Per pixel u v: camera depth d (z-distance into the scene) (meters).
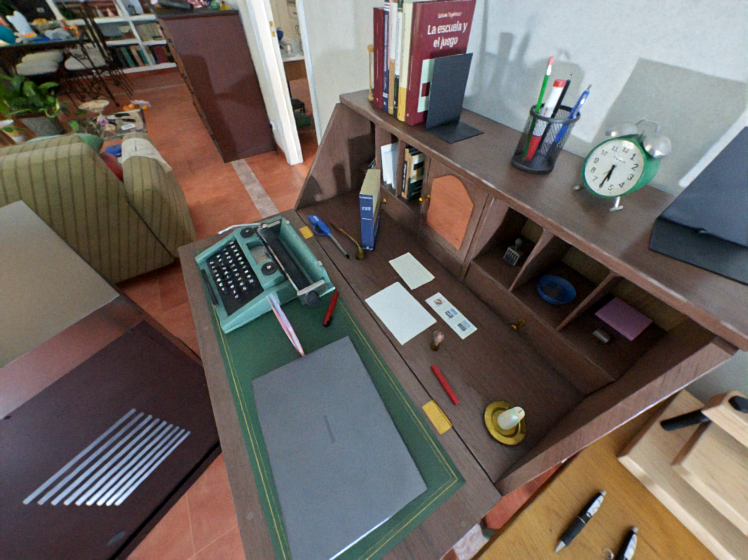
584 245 0.409
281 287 0.691
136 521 0.895
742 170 0.350
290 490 0.458
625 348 0.541
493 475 0.489
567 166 0.549
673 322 0.549
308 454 0.491
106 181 1.303
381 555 0.425
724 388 0.548
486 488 0.477
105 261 1.512
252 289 0.716
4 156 1.146
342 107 0.857
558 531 0.440
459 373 0.609
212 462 1.092
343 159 0.978
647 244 0.398
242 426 0.544
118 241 1.482
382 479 0.466
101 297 0.548
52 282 0.575
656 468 0.469
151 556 0.959
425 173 0.712
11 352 0.472
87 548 0.779
